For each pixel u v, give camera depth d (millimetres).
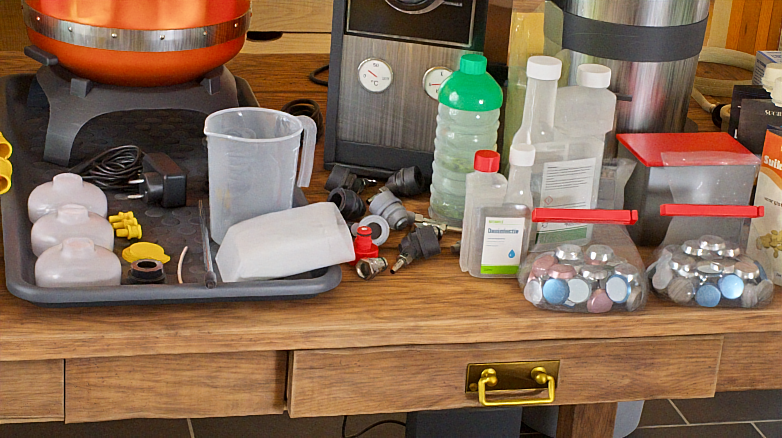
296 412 1747
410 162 2079
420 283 1825
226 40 2072
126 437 2976
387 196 1956
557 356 1794
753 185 2040
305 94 2405
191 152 2142
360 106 2068
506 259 1839
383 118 2068
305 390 1739
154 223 1917
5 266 1721
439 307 1772
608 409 2861
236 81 2349
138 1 1990
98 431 2988
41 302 1669
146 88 2080
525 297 1805
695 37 2034
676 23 2002
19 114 2226
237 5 2079
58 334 1647
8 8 4117
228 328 1688
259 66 2513
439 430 2943
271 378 1759
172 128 2217
